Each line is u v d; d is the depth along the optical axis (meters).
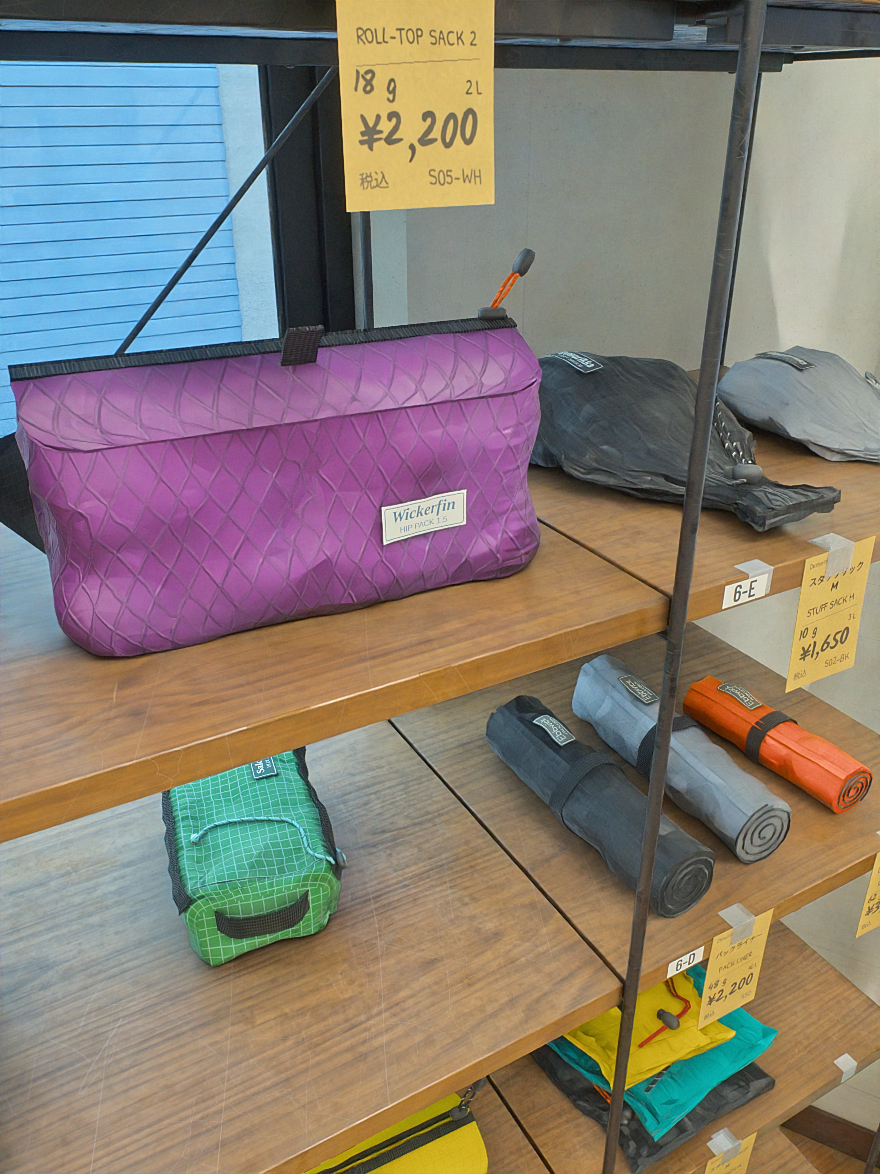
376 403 0.414
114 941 0.618
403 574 0.451
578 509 0.566
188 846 0.611
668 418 0.602
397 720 0.838
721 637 1.106
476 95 0.311
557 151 0.752
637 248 0.827
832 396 0.661
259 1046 0.548
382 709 0.400
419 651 0.420
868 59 0.872
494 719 0.768
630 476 0.569
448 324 0.459
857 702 1.218
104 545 0.383
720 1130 0.781
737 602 0.491
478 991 0.582
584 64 0.654
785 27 0.391
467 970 0.596
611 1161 0.655
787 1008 0.886
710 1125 0.785
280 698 0.387
